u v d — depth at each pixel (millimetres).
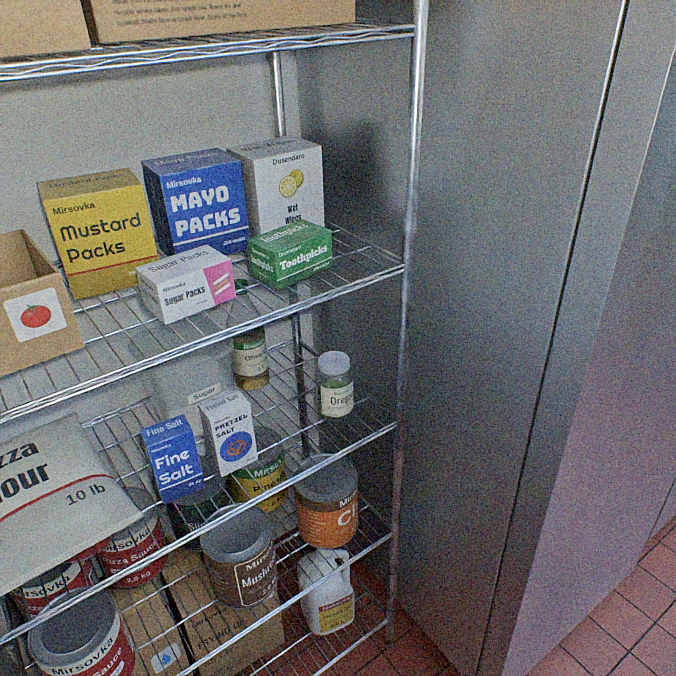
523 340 945
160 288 830
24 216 1024
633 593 1887
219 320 1383
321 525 1356
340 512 1342
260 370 1306
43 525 930
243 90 1164
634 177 703
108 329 1219
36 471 1003
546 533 1104
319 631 1614
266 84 1188
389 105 1008
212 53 659
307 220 1119
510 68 788
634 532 1573
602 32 672
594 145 733
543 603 1324
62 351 799
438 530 1389
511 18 760
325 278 1407
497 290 953
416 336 1184
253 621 1472
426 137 963
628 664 1698
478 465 1166
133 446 1395
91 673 1054
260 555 1211
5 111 938
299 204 1090
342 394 1194
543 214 827
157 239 1166
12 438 1107
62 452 1046
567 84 729
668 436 1334
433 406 1222
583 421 954
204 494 1338
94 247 906
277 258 915
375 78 1013
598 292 801
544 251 848
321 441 1785
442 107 911
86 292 936
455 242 994
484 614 1352
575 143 749
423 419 1272
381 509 1606
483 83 832
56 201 848
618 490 1280
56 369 1189
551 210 814
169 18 699
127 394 1319
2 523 926
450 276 1035
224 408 1050
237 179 1007
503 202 878
